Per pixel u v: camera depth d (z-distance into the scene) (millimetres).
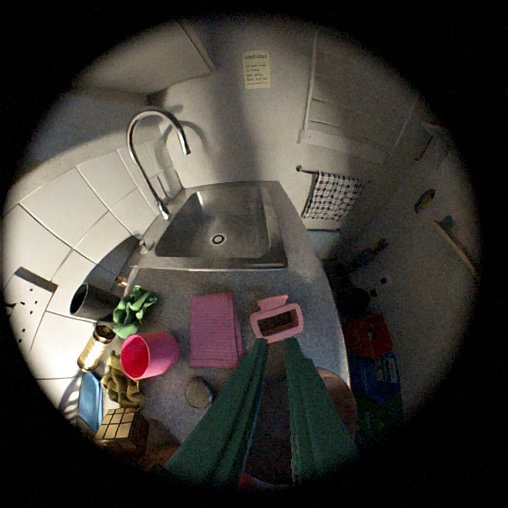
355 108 202
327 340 145
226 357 142
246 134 390
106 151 165
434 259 221
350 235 871
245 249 496
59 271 97
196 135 386
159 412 80
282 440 54
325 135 333
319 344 144
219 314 187
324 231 792
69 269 119
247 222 609
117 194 237
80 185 126
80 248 147
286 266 241
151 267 265
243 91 243
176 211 433
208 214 664
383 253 600
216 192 554
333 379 85
